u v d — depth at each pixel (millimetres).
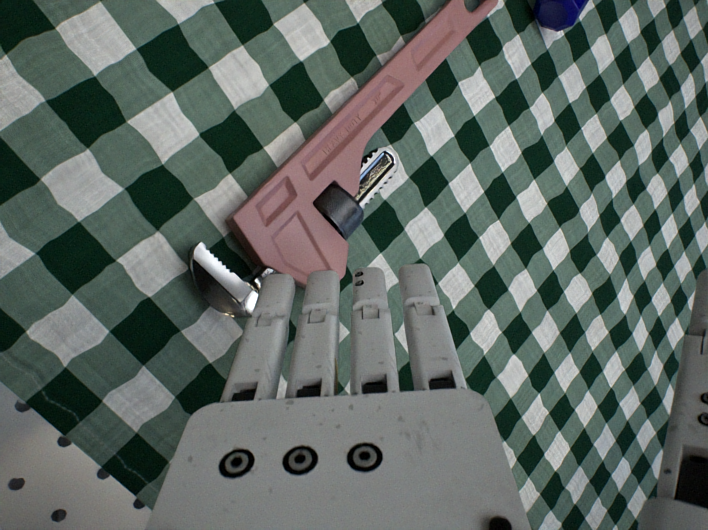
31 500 223
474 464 109
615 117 419
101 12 223
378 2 295
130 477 243
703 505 99
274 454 117
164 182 242
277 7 264
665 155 463
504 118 353
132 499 246
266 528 100
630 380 458
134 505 249
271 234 248
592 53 399
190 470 115
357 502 103
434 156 325
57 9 214
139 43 232
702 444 108
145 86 234
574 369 416
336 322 182
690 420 113
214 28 248
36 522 225
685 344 133
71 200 222
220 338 261
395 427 121
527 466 394
